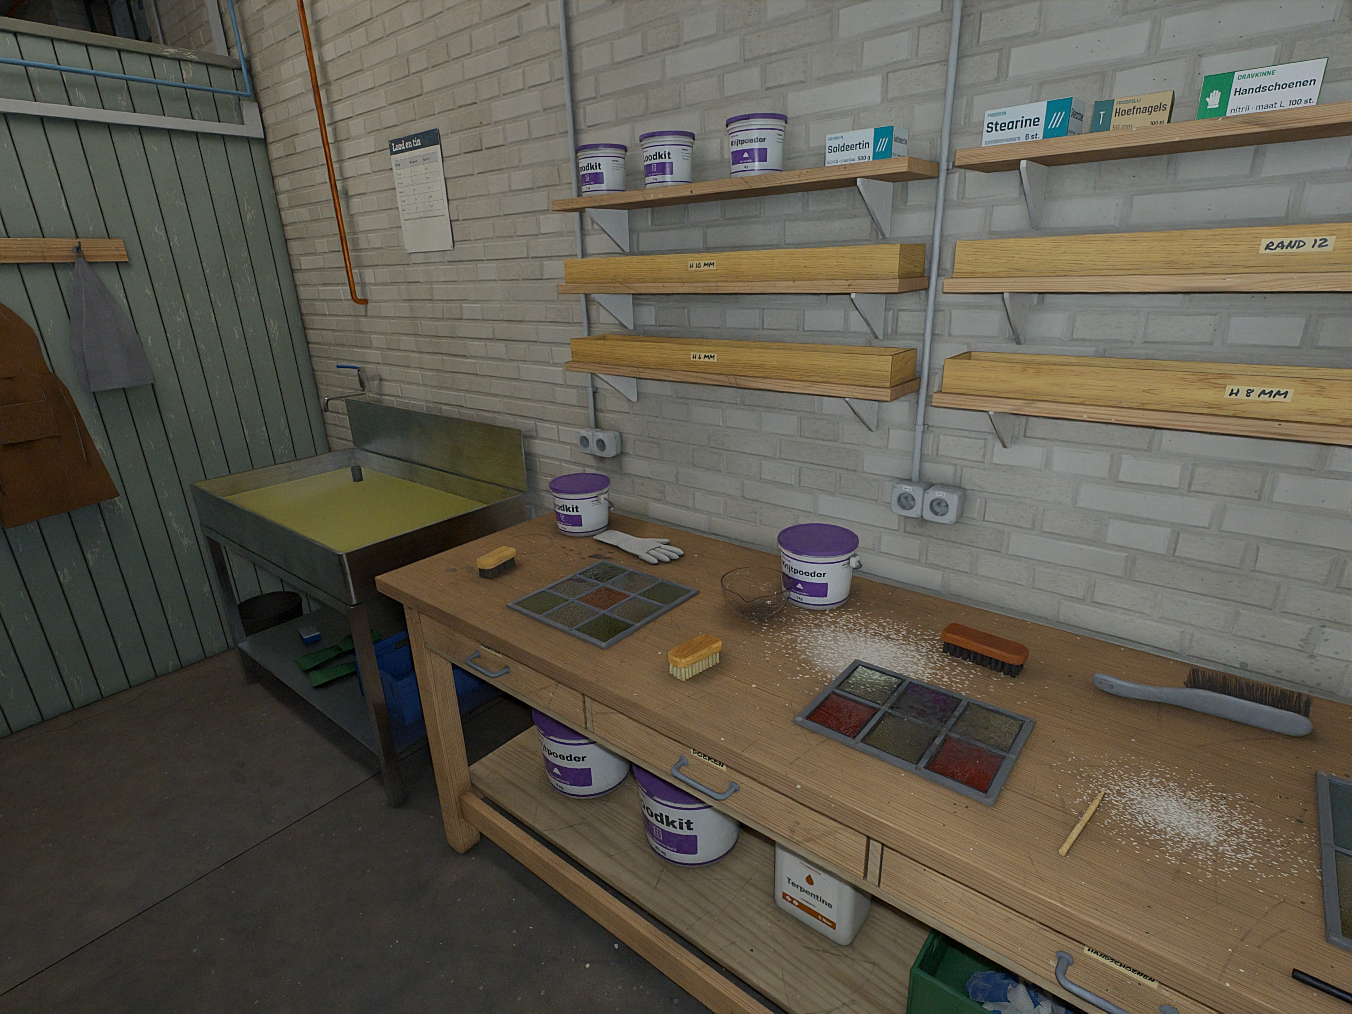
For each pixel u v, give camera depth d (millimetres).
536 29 1835
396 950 1743
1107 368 1107
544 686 1468
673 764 1264
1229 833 899
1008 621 1434
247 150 2868
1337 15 952
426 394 2684
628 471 2091
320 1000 1630
